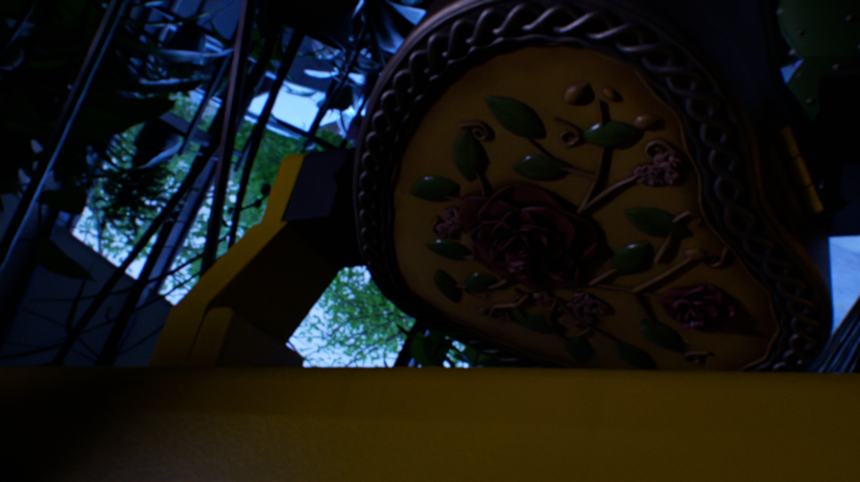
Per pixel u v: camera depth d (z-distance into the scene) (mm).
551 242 92
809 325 89
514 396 70
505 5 71
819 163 96
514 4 71
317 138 2525
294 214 112
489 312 112
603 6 67
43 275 3135
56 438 92
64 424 93
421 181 95
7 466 93
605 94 75
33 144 2883
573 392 68
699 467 59
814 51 245
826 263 88
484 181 90
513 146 84
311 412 78
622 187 83
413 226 103
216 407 84
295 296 119
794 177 81
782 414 59
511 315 110
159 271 2923
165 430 85
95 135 597
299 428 77
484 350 120
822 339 90
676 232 85
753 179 76
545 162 84
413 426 72
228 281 107
